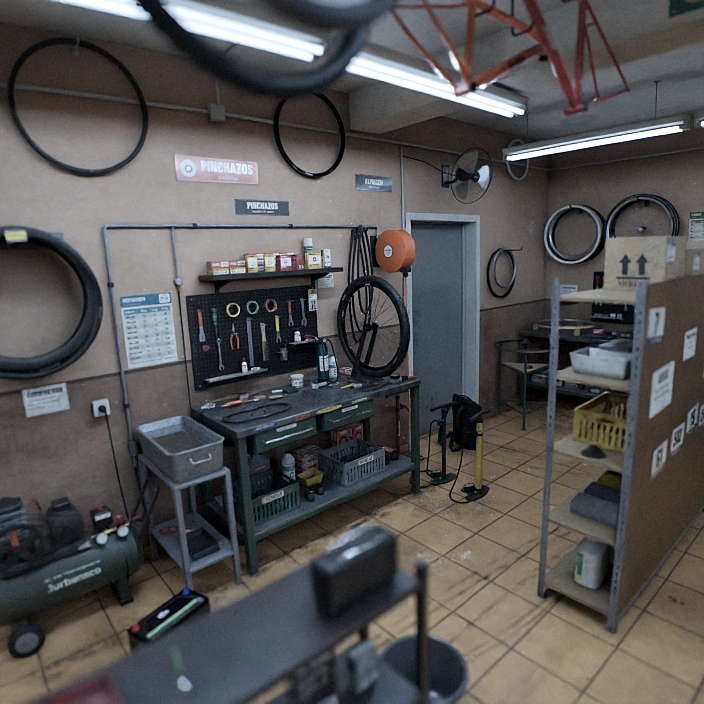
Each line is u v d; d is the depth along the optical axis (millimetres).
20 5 2061
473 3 1887
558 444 2377
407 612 2436
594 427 2322
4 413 2404
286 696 1445
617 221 5061
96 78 2487
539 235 5568
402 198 4033
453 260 4842
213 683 1043
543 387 5339
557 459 4146
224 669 1081
